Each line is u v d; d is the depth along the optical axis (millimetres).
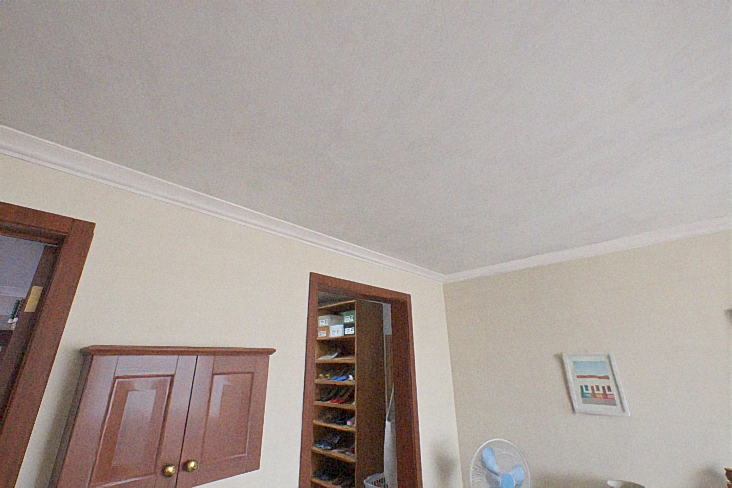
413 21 706
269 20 700
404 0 665
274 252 1673
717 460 1567
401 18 700
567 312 2164
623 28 729
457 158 1192
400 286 2419
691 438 1642
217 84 859
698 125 1040
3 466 859
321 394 3331
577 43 762
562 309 2189
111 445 901
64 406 979
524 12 692
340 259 2019
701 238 1795
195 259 1372
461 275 2760
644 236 1944
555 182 1366
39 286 1113
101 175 1184
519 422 2205
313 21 703
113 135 1044
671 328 1792
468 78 852
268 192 1410
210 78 840
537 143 1115
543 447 2075
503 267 2521
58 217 1069
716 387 1625
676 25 724
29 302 1085
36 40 735
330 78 846
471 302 2666
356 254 2115
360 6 675
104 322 1098
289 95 898
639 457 1757
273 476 1384
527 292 2375
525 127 1037
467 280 2741
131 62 792
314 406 3235
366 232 1868
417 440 2104
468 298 2694
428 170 1264
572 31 733
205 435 1079
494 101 930
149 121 986
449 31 729
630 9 689
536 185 1387
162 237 1298
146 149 1115
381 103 931
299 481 1455
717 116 1002
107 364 935
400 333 2373
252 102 920
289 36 735
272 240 1682
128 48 757
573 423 1996
